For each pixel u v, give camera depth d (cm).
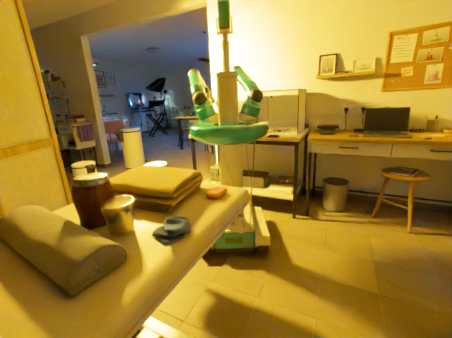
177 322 120.2
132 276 57.7
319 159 250.5
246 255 168.6
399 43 196.1
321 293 132.8
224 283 144.0
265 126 148.1
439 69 189.4
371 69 207.4
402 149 172.2
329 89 229.1
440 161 204.6
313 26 221.7
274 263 158.8
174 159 458.1
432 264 150.8
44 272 58.2
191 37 524.6
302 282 141.4
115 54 657.1
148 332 108.0
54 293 53.9
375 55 206.1
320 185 257.0
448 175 204.7
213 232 79.5
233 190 108.2
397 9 192.5
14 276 60.4
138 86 846.5
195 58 795.1
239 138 140.1
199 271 155.3
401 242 173.3
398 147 173.0
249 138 141.2
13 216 76.9
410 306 122.8
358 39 208.7
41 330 45.4
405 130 191.1
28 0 309.1
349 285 137.3
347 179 242.7
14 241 69.1
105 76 727.4
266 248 162.6
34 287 56.2
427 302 124.8
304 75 236.2
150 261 62.8
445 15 181.6
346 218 210.1
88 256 54.1
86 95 398.4
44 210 81.5
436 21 184.4
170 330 109.4
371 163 228.9
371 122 203.2
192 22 423.4
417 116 203.7
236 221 123.9
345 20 209.5
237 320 119.5
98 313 47.9
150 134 806.4
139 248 68.8
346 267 151.4
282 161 270.0
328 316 119.0
